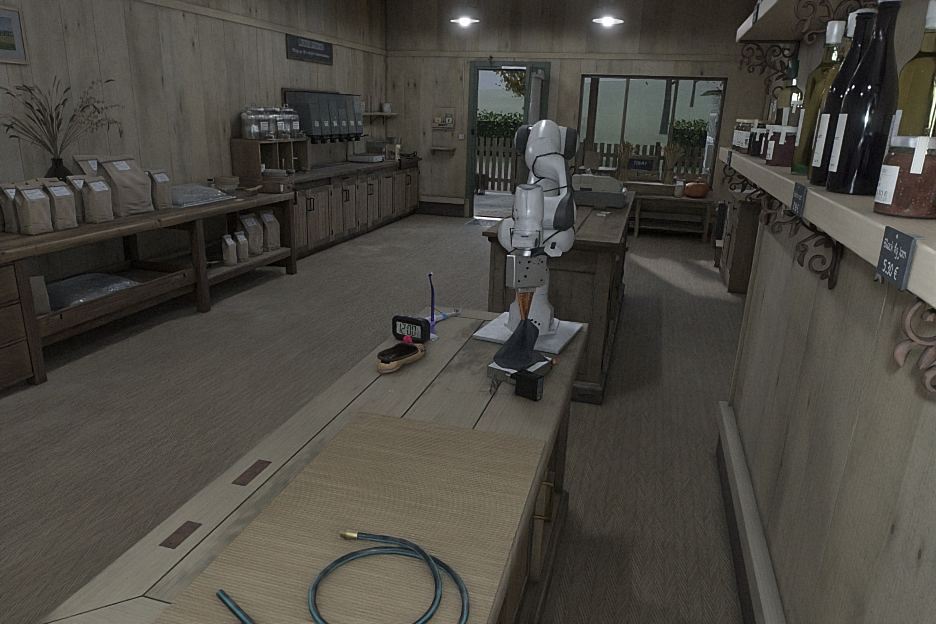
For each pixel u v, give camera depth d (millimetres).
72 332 3840
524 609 1940
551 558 2217
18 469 2772
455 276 6255
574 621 2055
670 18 8229
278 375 3834
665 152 8492
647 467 2975
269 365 3975
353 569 1076
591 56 8594
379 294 5564
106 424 3184
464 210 9695
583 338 2236
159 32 5145
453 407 1683
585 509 2641
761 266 2671
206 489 1287
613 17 7196
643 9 8284
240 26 6112
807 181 1245
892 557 1115
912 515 1060
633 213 8984
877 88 986
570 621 2054
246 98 6330
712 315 5312
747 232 5843
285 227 5973
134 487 2677
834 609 1365
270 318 4843
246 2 6157
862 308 1414
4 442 2983
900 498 1112
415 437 1515
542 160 1991
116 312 4150
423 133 9532
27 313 3471
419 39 9162
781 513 1890
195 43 5555
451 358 2014
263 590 1020
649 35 8350
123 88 4866
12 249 3350
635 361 4256
